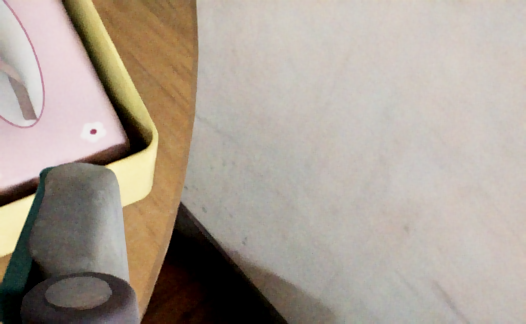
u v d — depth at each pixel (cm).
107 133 67.4
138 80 76.4
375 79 90.0
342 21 88.7
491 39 74.9
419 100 86.7
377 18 84.4
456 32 77.6
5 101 67.4
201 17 108.7
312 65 96.9
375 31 85.7
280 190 118.8
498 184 84.9
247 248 137.7
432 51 81.3
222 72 112.5
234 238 139.3
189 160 135.3
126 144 67.7
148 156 66.8
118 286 15.2
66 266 16.0
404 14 81.3
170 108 75.9
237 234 137.6
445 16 77.5
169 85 76.6
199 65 116.0
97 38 70.7
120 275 17.5
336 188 107.7
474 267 95.5
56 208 17.6
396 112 90.5
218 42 109.0
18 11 69.8
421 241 100.4
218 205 136.7
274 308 143.0
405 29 82.3
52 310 14.6
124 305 14.7
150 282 71.2
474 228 91.6
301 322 138.4
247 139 117.6
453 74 80.9
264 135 113.6
